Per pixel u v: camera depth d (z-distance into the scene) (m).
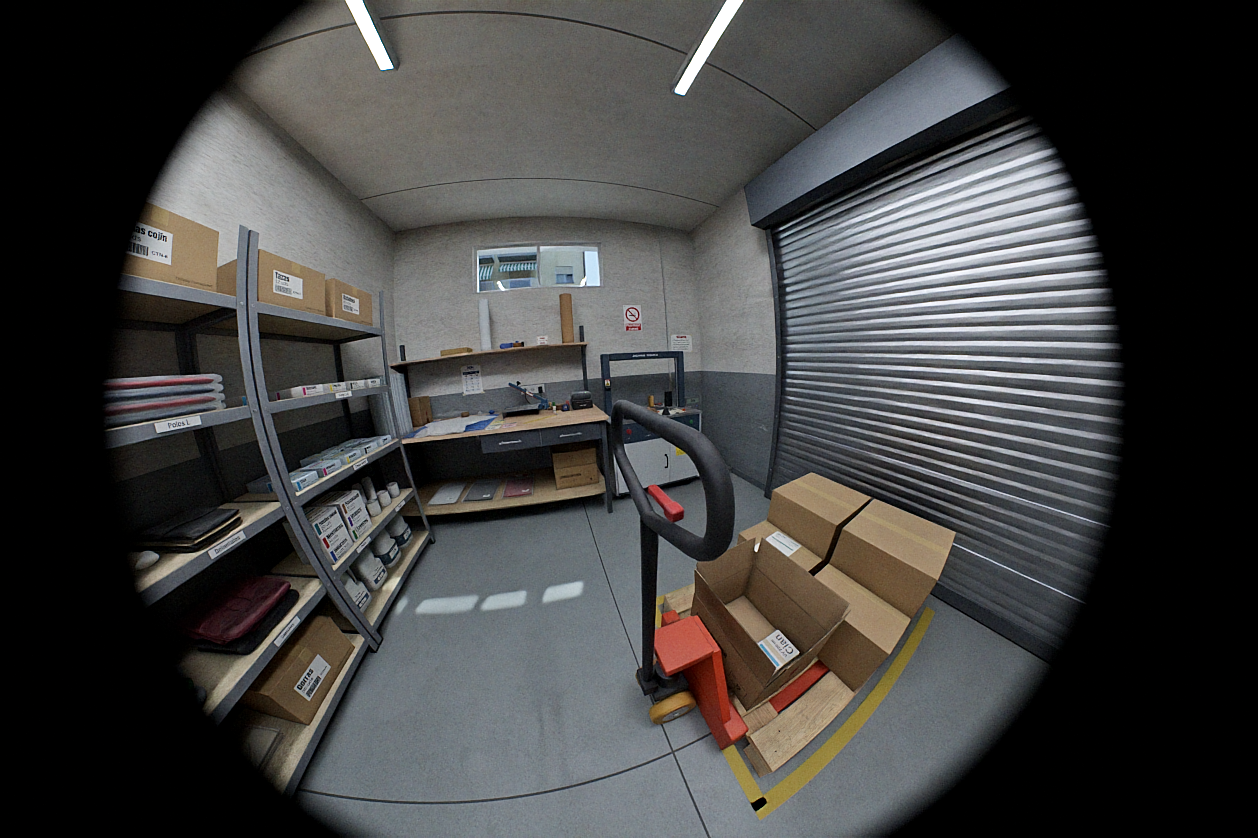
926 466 0.736
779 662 0.535
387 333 1.753
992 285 0.379
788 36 0.373
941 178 0.415
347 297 0.887
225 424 0.410
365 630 0.625
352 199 1.026
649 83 0.752
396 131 0.729
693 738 0.435
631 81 0.742
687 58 0.573
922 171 0.473
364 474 1.208
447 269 1.935
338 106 0.430
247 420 0.514
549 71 0.649
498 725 0.474
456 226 1.867
